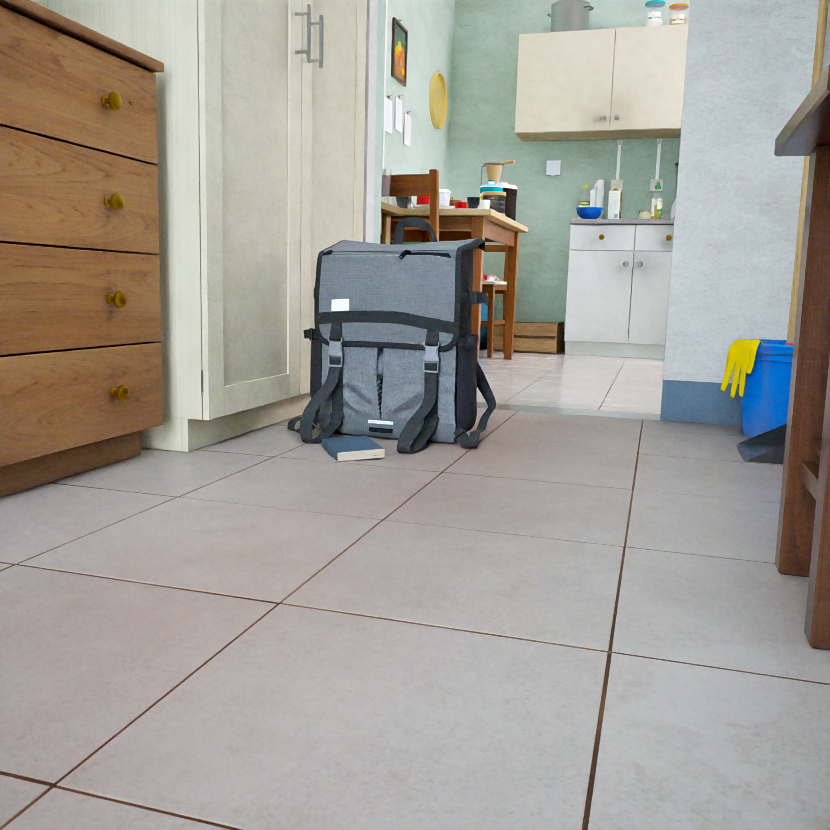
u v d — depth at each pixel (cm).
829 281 109.6
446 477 172.3
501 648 90.4
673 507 152.7
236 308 197.9
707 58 241.0
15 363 140.4
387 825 60.0
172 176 181.8
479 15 551.6
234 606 100.3
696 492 165.0
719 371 252.0
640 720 75.9
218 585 107.0
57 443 151.8
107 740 70.3
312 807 61.9
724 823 61.3
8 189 136.2
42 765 66.4
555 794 64.3
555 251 558.5
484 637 93.1
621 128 506.3
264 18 201.2
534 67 516.2
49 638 89.9
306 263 233.1
